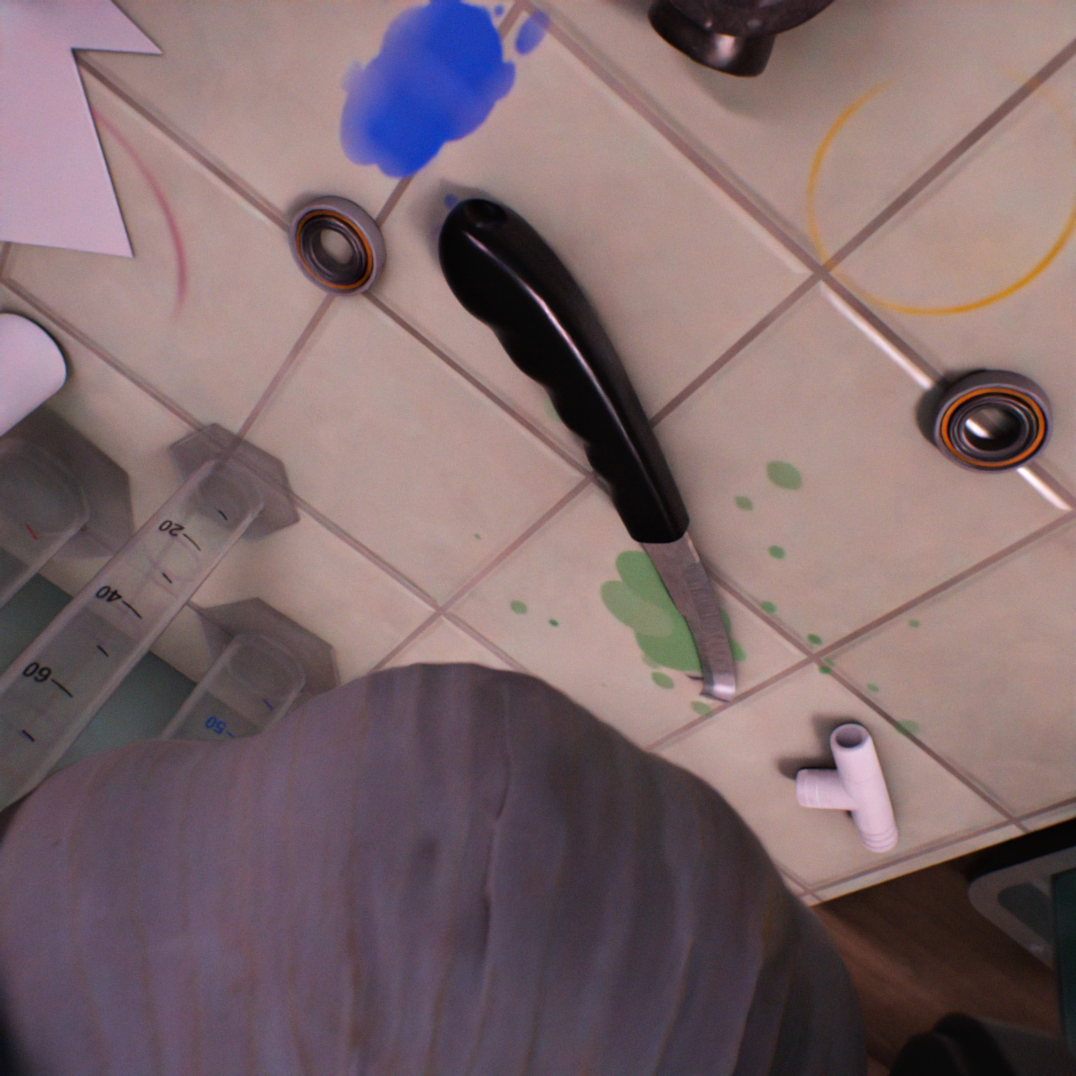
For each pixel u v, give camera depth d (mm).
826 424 313
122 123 329
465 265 291
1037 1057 53
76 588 510
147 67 313
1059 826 468
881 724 386
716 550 359
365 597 440
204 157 327
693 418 328
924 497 318
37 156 346
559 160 289
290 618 467
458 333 337
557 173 291
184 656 517
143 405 410
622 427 315
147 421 415
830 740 386
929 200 263
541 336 298
